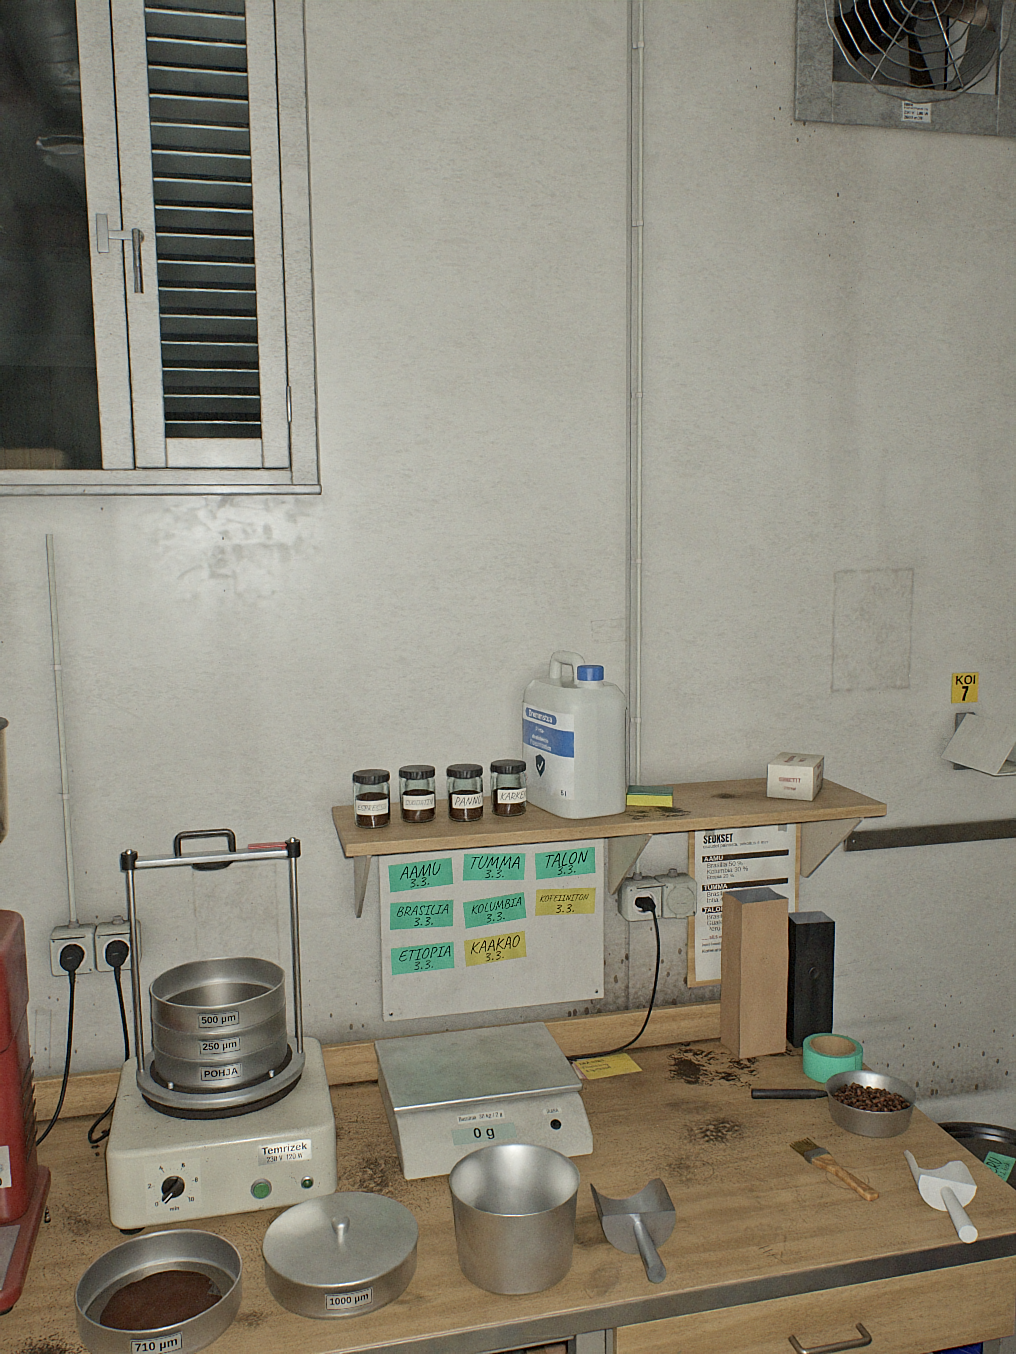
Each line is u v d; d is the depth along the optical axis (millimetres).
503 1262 1495
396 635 2041
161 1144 1636
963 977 2414
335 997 2098
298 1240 1537
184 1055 1712
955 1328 1630
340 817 1969
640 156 2015
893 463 2227
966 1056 2441
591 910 2182
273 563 1975
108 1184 1634
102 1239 1634
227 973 1898
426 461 2015
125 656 1937
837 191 2130
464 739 2094
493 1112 1837
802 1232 1634
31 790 1929
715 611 2178
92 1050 2007
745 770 2235
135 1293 1497
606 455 2090
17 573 1881
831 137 2114
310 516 1980
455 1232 1642
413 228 1960
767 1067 2129
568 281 2034
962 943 2403
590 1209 1694
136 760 1963
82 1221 1675
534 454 2058
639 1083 2073
